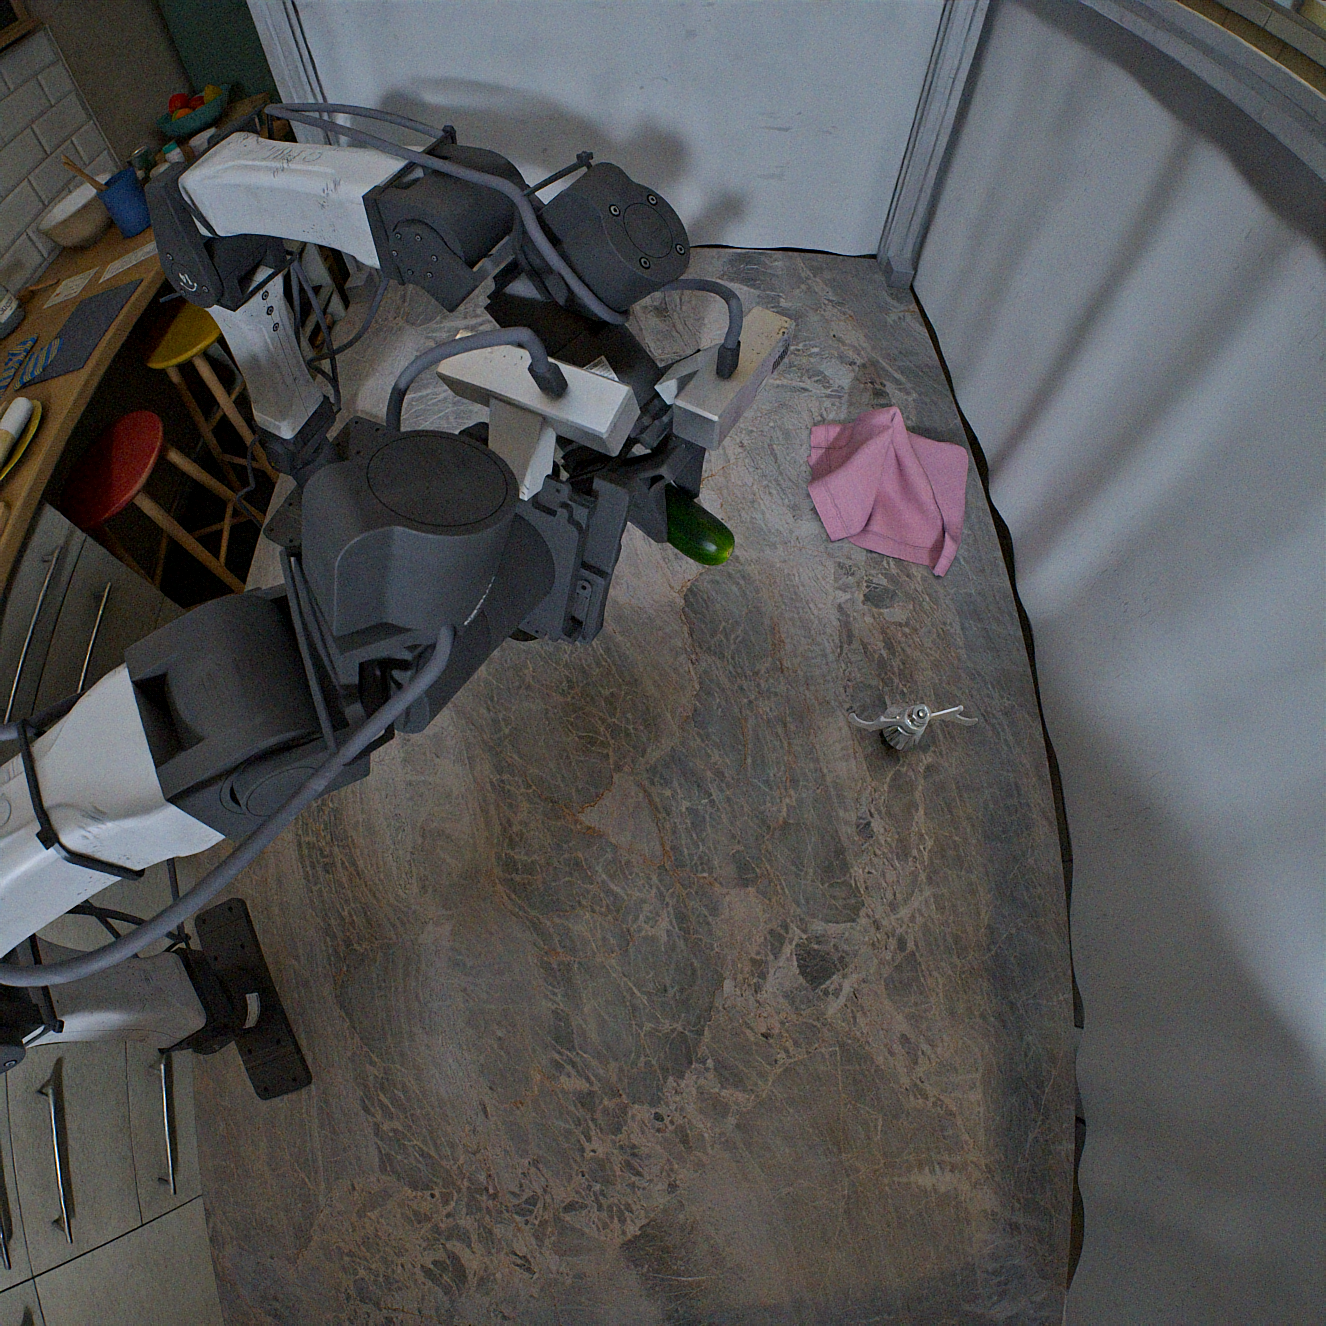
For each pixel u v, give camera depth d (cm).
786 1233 41.0
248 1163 39.7
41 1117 48.0
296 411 52.6
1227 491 34.2
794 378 76.8
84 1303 36.7
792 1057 47.9
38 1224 37.6
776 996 50.0
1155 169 33.8
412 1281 36.9
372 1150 42.2
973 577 66.5
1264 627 31.5
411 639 20.7
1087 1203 39.7
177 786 15.8
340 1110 43.4
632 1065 47.3
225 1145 40.1
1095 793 51.8
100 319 76.2
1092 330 46.9
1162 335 38.7
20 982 9.9
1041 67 42.7
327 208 26.3
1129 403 44.6
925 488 64.0
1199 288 33.3
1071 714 55.5
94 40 72.6
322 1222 38.3
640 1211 41.8
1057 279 51.2
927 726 54.6
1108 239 42.3
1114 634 48.7
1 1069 14.6
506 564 27.4
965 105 59.6
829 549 67.0
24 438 65.0
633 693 60.3
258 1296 33.3
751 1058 47.8
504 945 50.9
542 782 56.7
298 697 19.4
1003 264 60.3
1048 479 59.6
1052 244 50.1
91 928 71.8
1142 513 44.6
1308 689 27.8
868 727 53.9
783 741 58.9
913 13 51.0
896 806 56.8
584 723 59.0
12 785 13.7
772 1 51.5
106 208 80.2
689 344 78.7
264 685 18.6
